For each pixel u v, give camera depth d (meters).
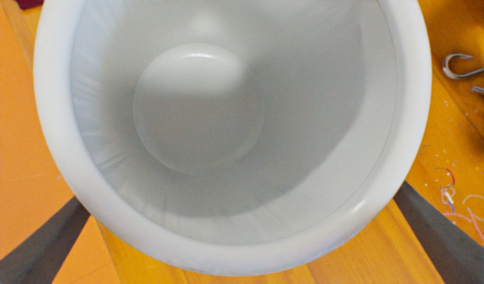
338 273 0.380
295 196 0.154
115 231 0.102
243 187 0.210
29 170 1.191
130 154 0.191
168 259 0.104
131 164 0.174
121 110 0.217
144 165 0.207
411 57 0.113
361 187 0.118
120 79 0.204
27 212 1.161
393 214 0.392
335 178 0.141
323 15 0.152
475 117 0.415
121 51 0.180
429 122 0.415
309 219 0.127
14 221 1.155
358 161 0.134
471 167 0.402
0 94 1.253
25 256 0.093
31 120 1.230
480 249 0.093
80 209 0.116
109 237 0.393
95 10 0.119
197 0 0.187
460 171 0.401
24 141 1.214
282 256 0.109
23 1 0.450
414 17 0.112
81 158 0.100
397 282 0.377
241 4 0.189
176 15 0.202
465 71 0.427
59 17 0.097
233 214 0.159
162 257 0.104
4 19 1.317
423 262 0.381
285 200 0.157
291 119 0.226
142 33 0.195
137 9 0.158
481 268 0.087
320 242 0.111
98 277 1.112
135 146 0.229
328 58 0.167
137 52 0.216
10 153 1.206
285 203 0.153
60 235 0.103
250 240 0.124
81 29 0.114
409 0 0.111
